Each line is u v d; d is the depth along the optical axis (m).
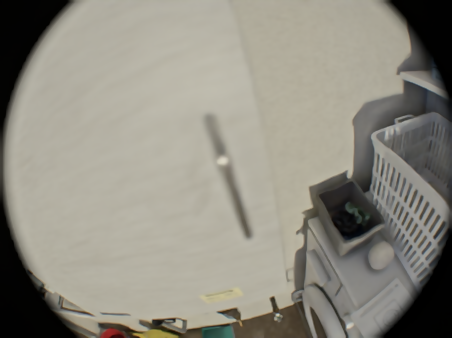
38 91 0.109
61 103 0.122
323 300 0.482
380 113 0.446
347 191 0.506
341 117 0.432
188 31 0.121
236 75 0.145
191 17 0.115
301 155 0.466
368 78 0.386
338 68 0.366
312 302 0.533
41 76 0.103
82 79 0.119
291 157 0.464
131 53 0.120
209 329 1.090
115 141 0.153
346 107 0.420
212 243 0.239
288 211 0.560
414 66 0.378
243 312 1.011
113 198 0.181
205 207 0.206
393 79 0.395
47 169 0.147
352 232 0.435
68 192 0.166
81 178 0.162
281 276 0.332
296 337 0.903
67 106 0.126
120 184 0.174
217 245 0.243
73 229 0.192
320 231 0.498
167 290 0.294
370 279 0.334
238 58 0.138
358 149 0.495
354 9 0.288
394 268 0.322
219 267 0.273
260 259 0.280
